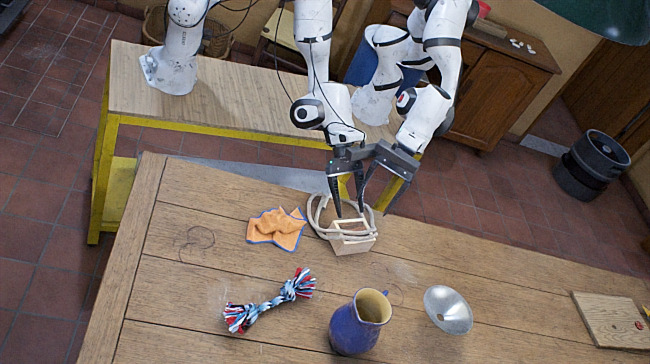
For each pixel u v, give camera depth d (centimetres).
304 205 163.8
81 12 312.3
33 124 240.9
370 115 214.1
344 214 168.0
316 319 136.7
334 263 152.3
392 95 209.9
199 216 144.8
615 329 178.6
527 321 167.1
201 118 178.8
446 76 159.8
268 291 136.8
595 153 370.2
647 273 360.0
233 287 133.5
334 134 149.7
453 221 314.7
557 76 372.9
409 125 145.8
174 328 120.0
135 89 175.9
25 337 177.8
